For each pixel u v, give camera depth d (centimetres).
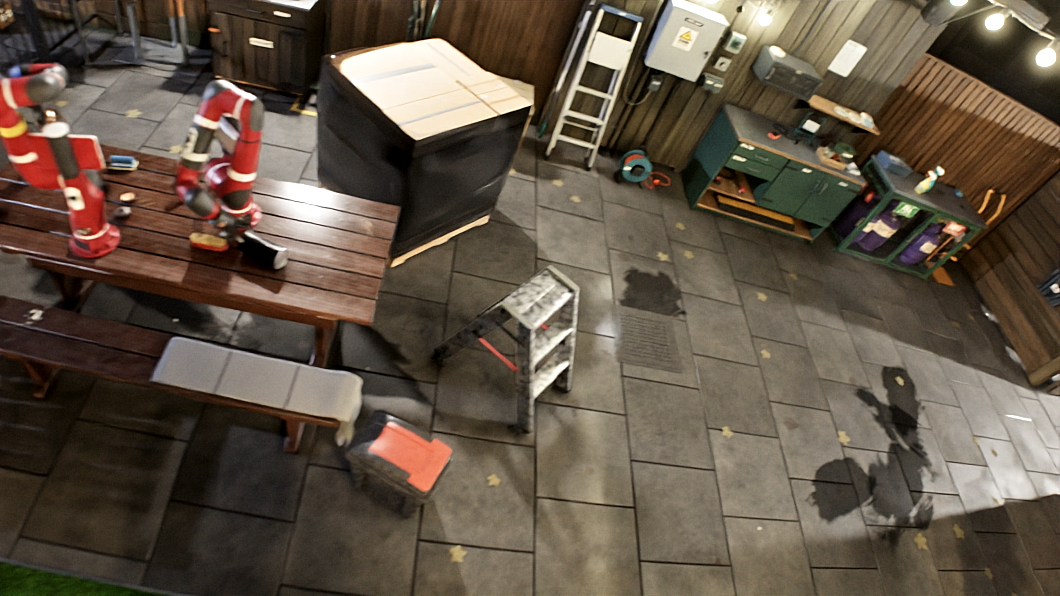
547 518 288.9
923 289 568.3
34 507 214.9
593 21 430.2
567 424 329.1
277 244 253.0
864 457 383.0
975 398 474.2
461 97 325.2
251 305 263.2
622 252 443.0
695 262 464.1
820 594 303.2
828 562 318.6
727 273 468.5
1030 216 554.0
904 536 347.7
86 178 202.0
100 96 384.2
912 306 537.2
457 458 295.5
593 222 456.0
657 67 439.6
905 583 323.8
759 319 443.5
